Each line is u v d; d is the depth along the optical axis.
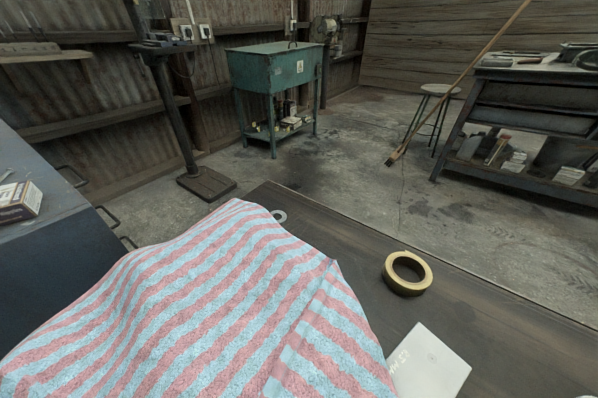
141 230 1.560
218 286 0.247
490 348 0.227
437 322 0.244
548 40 2.865
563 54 1.407
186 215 1.672
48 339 0.221
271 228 0.319
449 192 1.849
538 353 0.224
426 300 0.263
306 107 3.397
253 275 0.254
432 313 0.252
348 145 2.510
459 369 0.207
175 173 2.110
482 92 1.551
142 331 0.207
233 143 2.578
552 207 1.696
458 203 1.743
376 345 0.205
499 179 1.712
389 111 3.340
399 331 0.238
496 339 0.233
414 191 1.864
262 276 0.251
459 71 3.451
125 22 1.603
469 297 0.265
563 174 1.525
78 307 0.258
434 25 3.363
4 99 1.355
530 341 0.232
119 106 1.749
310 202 0.400
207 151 2.359
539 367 0.216
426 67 3.656
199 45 2.024
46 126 1.465
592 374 0.213
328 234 0.342
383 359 0.200
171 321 0.211
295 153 2.381
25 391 0.178
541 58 1.390
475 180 1.973
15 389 0.181
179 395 0.170
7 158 0.423
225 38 2.179
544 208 1.689
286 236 0.324
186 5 1.850
